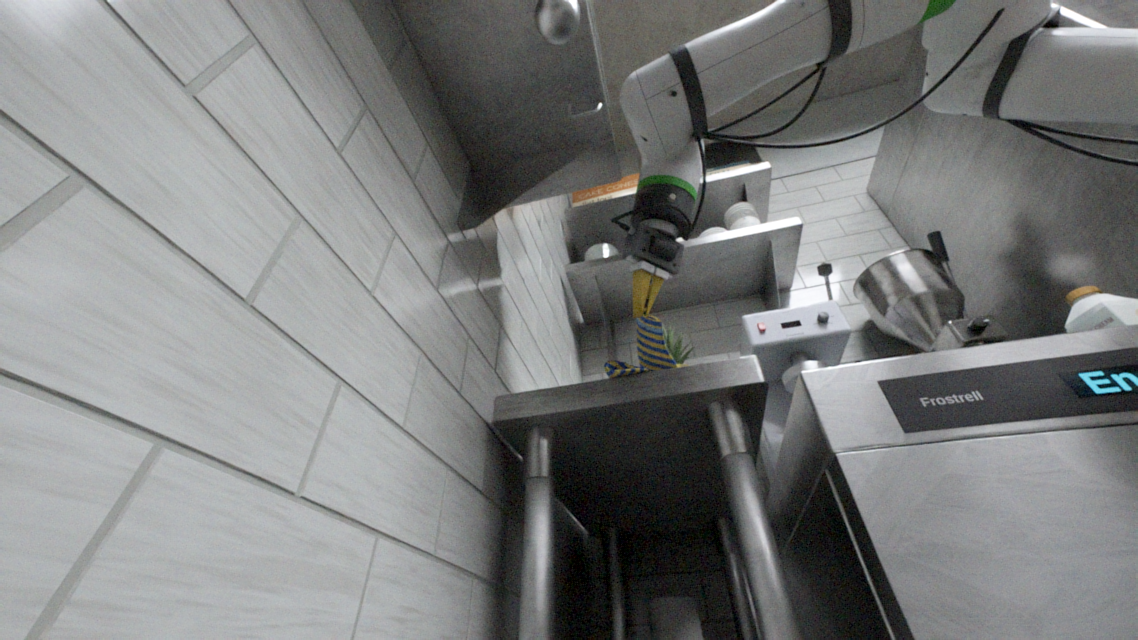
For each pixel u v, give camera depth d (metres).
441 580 0.482
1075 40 0.561
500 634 0.593
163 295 0.259
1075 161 0.894
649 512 0.996
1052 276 0.981
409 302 0.520
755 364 0.591
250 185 0.330
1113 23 0.818
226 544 0.269
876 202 1.613
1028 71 0.586
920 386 0.513
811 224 1.643
